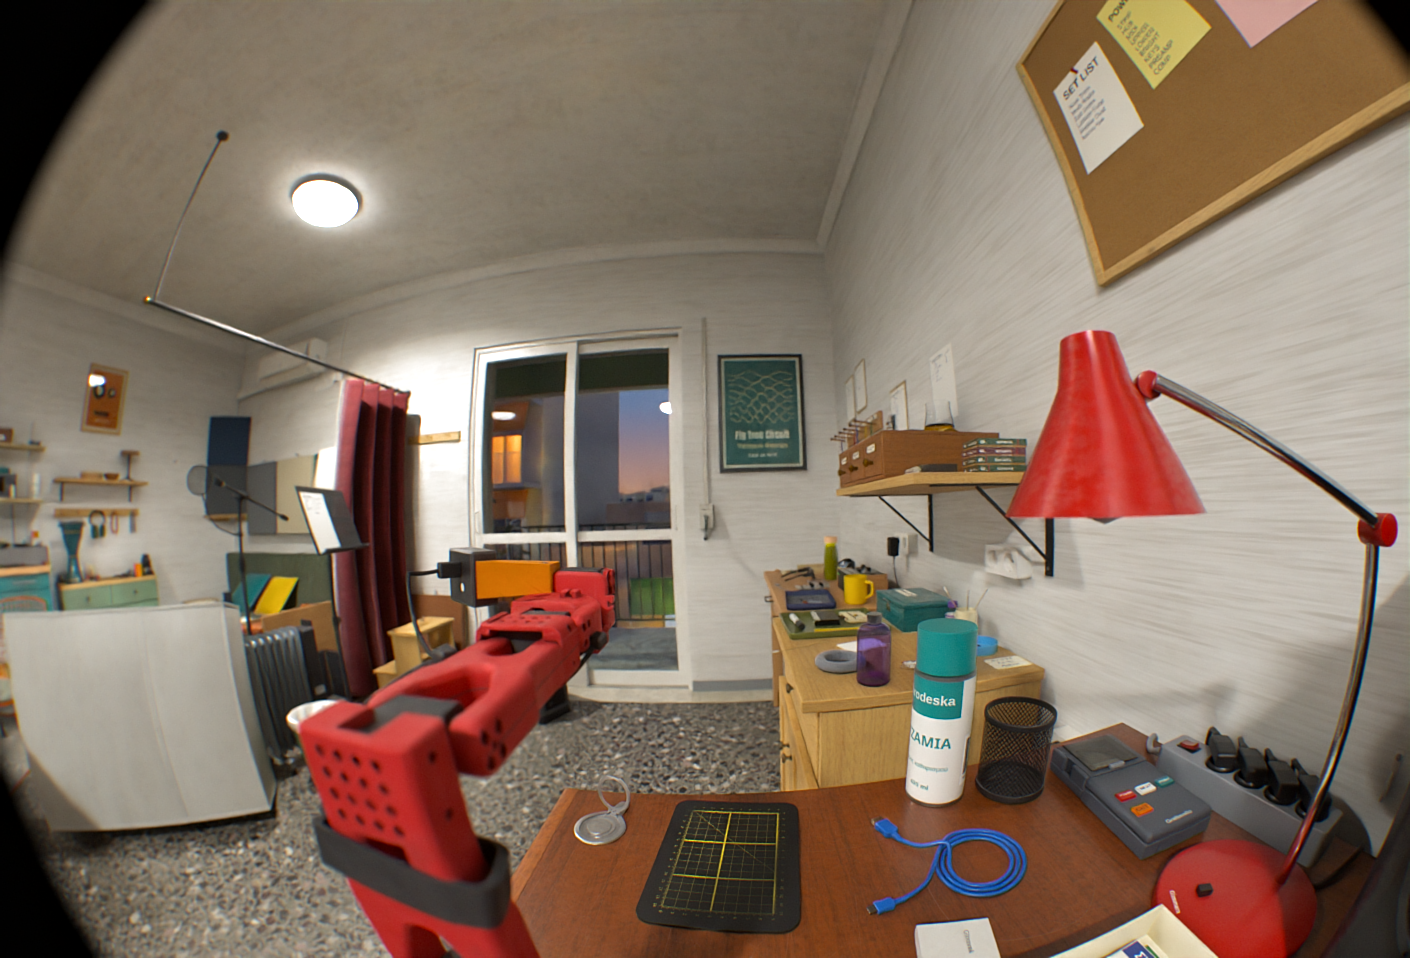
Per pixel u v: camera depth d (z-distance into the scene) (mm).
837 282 2309
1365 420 163
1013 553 826
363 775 83
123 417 1064
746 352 2546
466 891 85
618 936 237
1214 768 265
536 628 214
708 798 441
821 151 1707
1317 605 228
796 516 2565
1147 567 508
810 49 1099
